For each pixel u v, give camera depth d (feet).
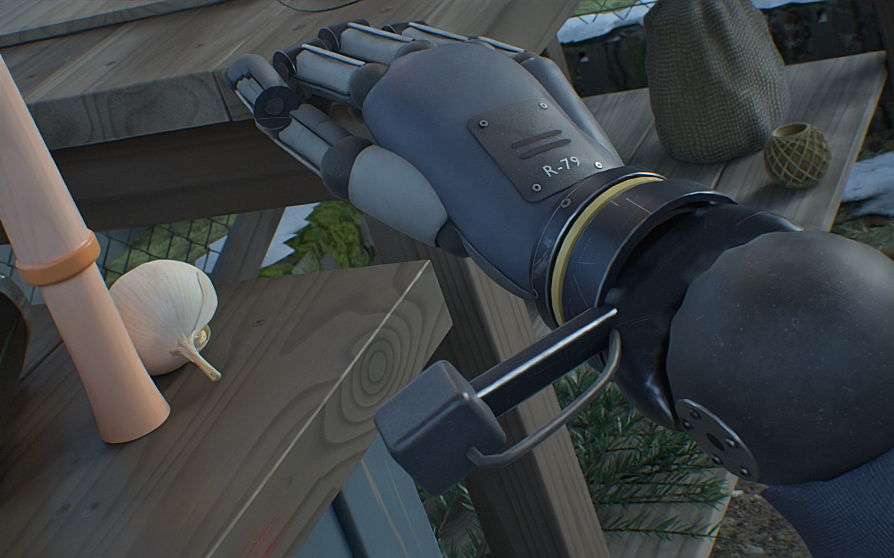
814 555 1.525
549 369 1.538
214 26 3.317
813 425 1.434
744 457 1.482
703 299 1.500
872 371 1.430
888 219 7.548
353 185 1.831
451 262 3.192
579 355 1.569
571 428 5.349
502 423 3.348
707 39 6.856
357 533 2.741
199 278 2.662
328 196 3.244
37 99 3.242
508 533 3.494
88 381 2.528
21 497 2.498
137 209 3.441
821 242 1.490
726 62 6.868
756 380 1.438
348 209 7.803
